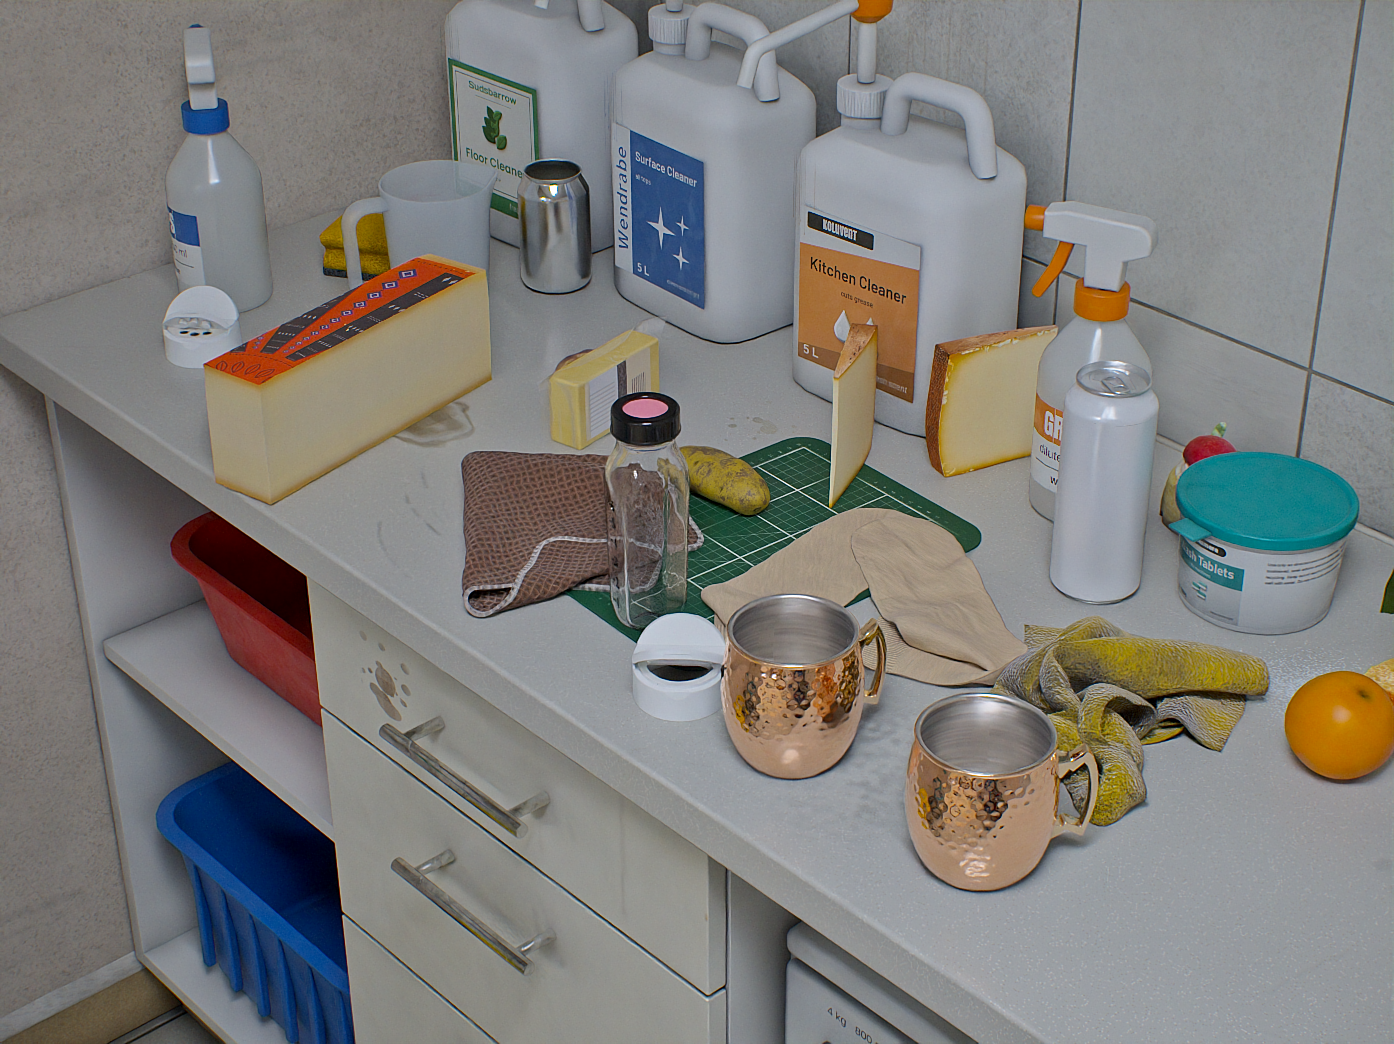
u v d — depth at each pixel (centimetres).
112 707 238.2
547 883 175.8
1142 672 156.9
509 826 168.0
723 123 197.9
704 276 205.8
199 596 240.3
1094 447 164.8
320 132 232.4
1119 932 140.4
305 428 185.2
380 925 200.7
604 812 165.8
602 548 175.2
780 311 209.8
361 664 186.3
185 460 191.6
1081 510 167.7
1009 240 188.9
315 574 181.1
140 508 231.1
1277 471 171.5
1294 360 180.3
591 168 220.6
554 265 215.4
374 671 185.0
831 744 151.2
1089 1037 132.7
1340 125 169.7
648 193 207.6
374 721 188.1
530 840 175.4
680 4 205.5
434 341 195.1
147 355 207.5
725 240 203.1
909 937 140.1
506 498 179.2
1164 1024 133.6
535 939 176.7
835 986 164.5
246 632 222.6
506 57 216.7
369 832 196.0
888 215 185.7
